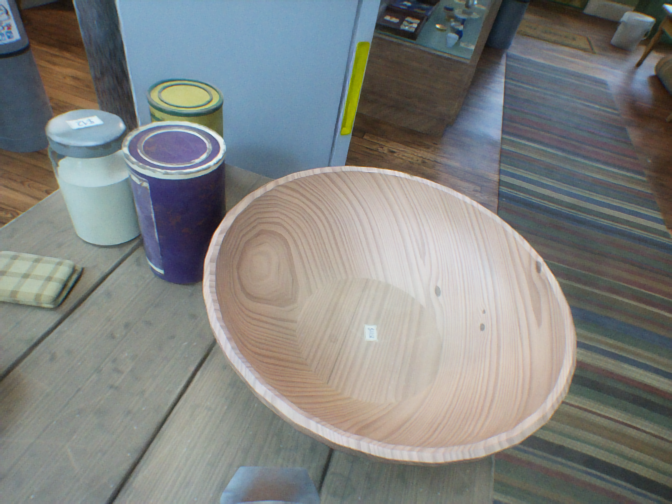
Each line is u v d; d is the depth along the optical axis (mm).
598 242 1733
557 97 2789
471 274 485
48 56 2041
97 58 883
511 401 362
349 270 506
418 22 2090
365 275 510
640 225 1876
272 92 798
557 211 1842
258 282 431
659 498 1037
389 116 2139
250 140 845
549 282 414
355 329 455
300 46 765
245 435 372
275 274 452
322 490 353
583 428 1133
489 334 441
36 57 2014
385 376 422
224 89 743
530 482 1009
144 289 460
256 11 682
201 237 432
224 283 376
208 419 376
